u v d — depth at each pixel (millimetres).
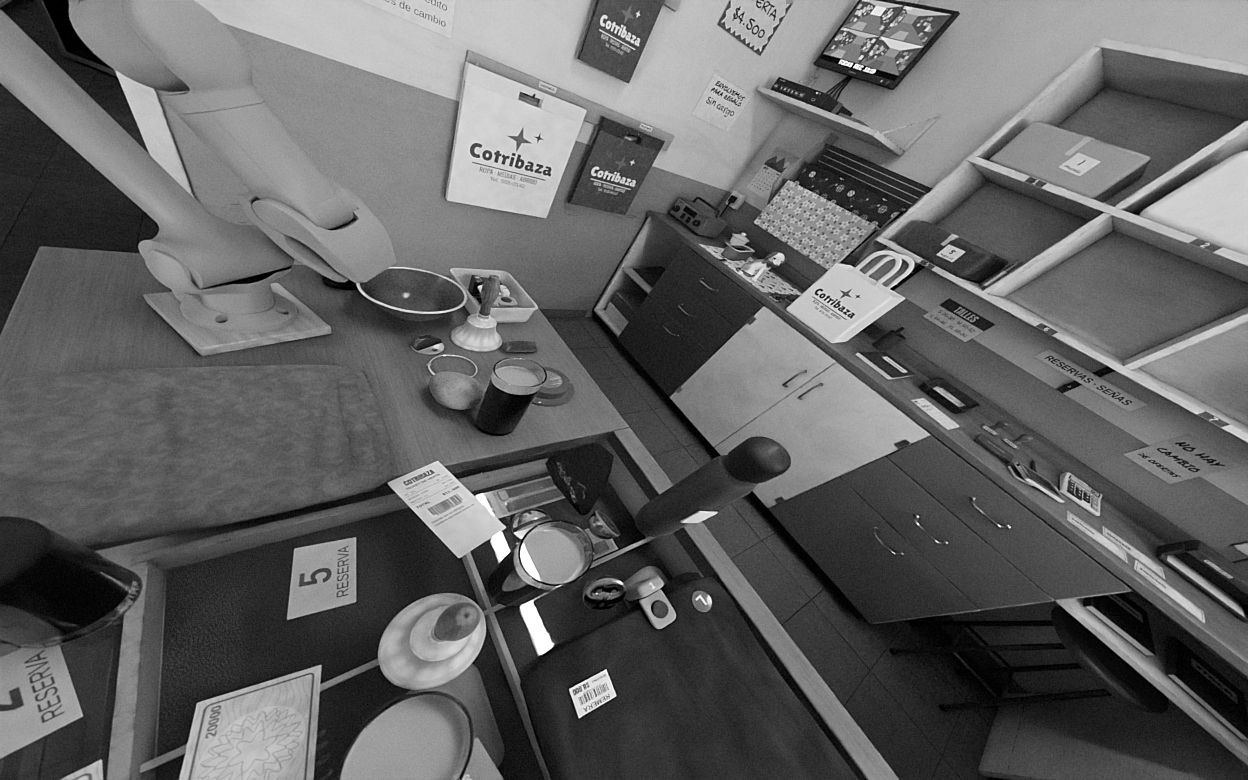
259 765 257
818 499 1510
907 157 1499
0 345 389
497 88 1219
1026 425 1356
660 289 1980
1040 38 1205
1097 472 1253
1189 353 1085
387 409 498
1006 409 1395
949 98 1383
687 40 1372
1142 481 1187
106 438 347
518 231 1763
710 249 1802
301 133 1155
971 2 1306
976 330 1421
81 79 2459
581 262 2098
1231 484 1071
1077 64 993
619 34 1230
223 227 427
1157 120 1067
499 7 1097
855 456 1380
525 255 1899
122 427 358
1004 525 1097
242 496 352
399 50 1088
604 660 358
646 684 356
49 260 481
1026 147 1082
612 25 1202
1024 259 1298
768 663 415
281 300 529
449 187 1420
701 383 1869
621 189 1740
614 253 2144
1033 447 1344
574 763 300
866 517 1384
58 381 368
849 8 1513
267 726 271
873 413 1314
